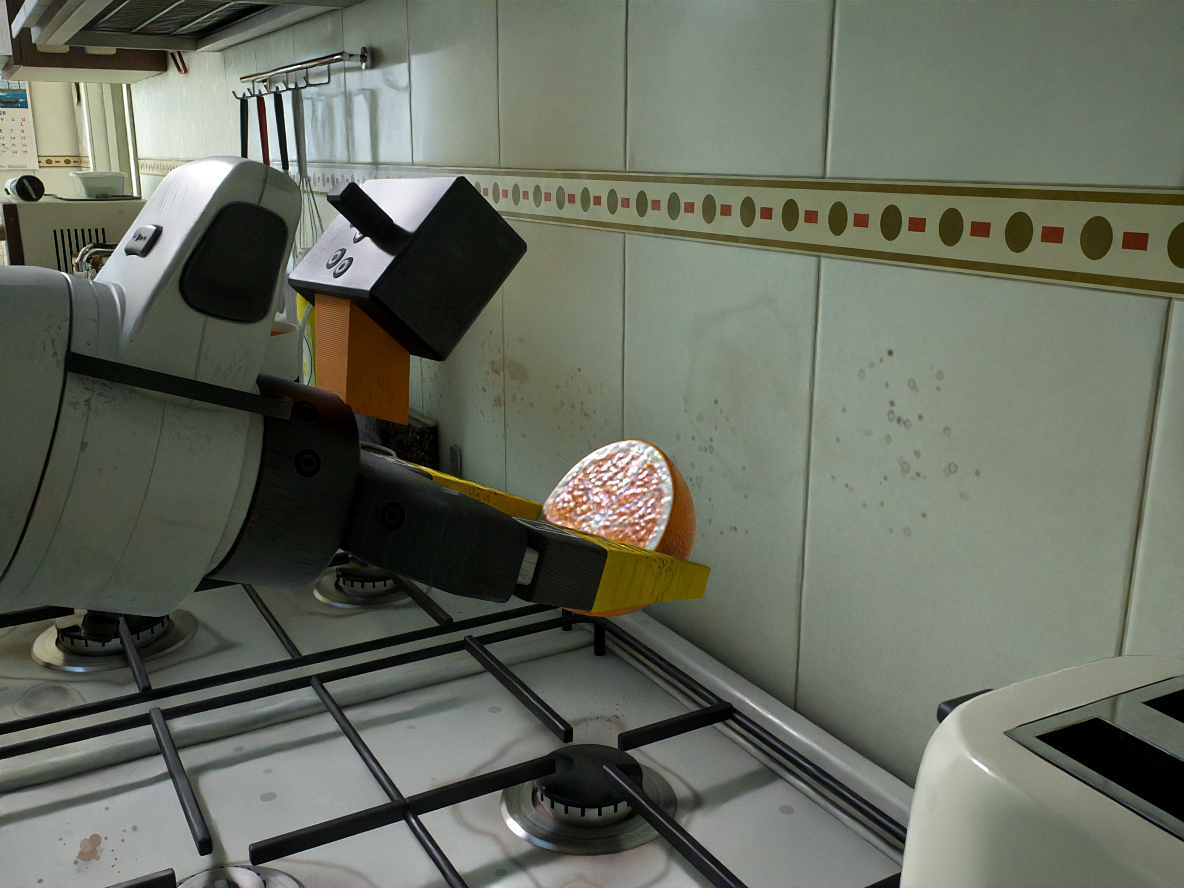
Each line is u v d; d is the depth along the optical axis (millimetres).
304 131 1554
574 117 992
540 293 1095
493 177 1153
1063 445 587
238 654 980
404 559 302
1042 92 571
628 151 922
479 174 1182
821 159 721
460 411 1317
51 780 783
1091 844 332
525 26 1050
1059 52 559
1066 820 342
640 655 946
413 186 334
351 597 1096
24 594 275
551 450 1119
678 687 899
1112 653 578
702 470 887
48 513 258
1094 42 542
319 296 341
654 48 869
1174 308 524
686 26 829
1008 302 606
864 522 730
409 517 303
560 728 775
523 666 958
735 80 787
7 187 2952
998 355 617
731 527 862
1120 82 533
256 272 286
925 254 653
